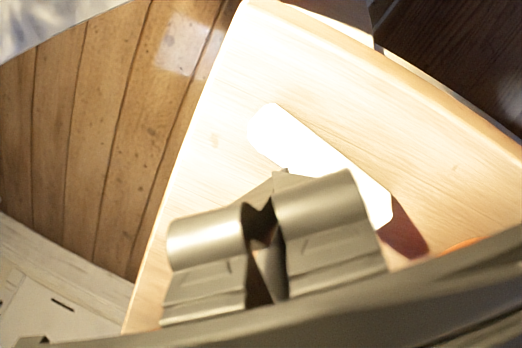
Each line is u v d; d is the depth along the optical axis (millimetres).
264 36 192
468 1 410
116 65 1089
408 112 203
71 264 1753
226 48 200
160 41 1020
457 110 207
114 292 1765
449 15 428
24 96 1222
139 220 1515
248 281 84
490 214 236
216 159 248
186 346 51
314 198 90
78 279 1720
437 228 251
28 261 1647
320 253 81
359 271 73
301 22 194
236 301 77
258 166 245
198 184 264
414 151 218
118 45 1045
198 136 239
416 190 235
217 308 77
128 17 986
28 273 1628
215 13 948
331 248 82
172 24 983
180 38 1006
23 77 1170
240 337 50
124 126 1230
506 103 481
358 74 196
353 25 283
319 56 194
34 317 1443
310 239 88
